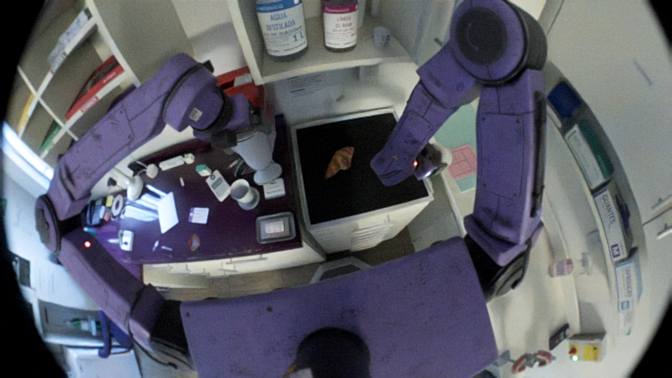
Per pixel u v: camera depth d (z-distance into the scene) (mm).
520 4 252
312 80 717
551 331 431
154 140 686
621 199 270
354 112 924
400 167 407
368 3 490
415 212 864
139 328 130
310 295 175
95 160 128
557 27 253
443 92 231
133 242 574
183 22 372
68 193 102
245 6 264
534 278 562
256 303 169
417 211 857
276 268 1293
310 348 118
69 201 102
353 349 125
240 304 167
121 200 807
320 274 1161
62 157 92
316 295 175
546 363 257
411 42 372
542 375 450
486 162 203
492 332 148
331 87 768
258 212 666
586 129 368
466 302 167
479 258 234
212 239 615
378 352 149
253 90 520
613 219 264
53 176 83
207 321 153
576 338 334
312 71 382
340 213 719
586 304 367
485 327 151
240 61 563
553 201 632
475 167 791
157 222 627
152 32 259
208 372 123
